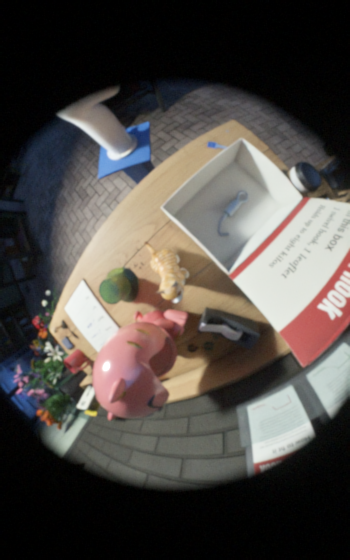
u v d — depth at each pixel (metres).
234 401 0.224
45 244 1.487
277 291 0.129
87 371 0.556
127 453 0.186
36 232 1.479
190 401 0.306
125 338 0.166
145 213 0.293
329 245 0.088
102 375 0.131
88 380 0.417
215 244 0.283
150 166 0.472
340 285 0.067
